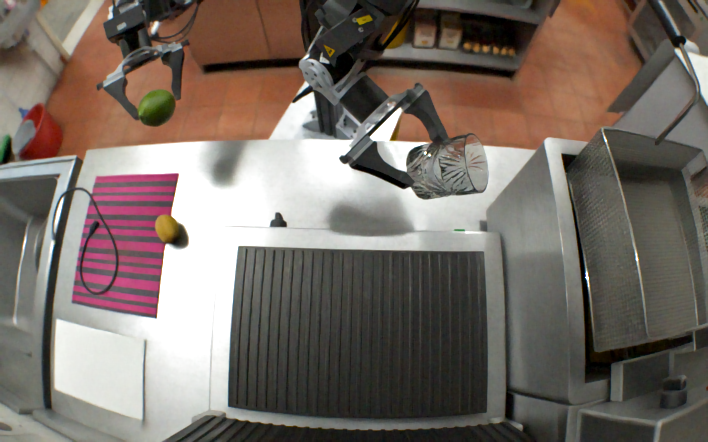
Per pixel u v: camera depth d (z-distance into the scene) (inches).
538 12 55.52
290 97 70.70
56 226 24.94
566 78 74.37
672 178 16.73
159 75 73.84
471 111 69.97
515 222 19.60
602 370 13.36
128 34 17.34
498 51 67.75
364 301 19.47
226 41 63.42
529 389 15.91
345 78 18.61
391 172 19.02
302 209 25.87
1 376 19.92
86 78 75.23
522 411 16.21
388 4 14.97
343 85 18.99
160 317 23.13
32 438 11.27
